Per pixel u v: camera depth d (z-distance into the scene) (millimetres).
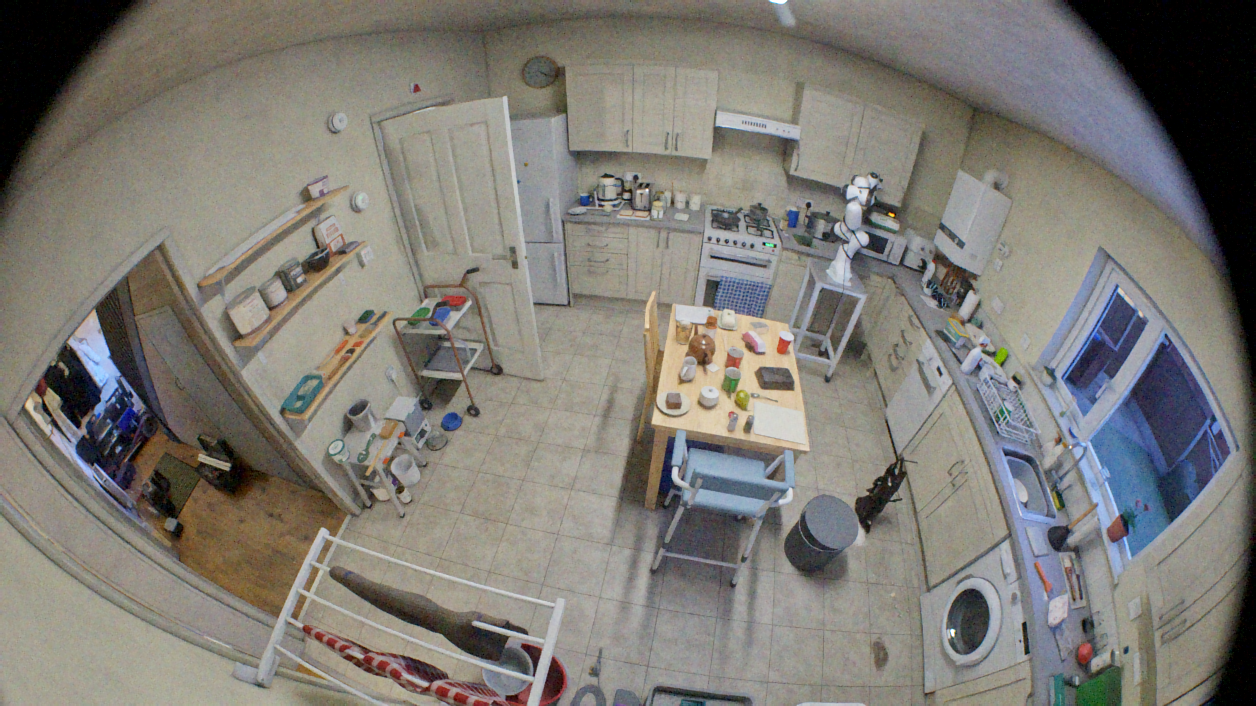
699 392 1799
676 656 1809
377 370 2273
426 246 2239
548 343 3226
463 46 1822
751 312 3084
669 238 2813
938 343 1881
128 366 1786
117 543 699
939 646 1532
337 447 1891
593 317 3438
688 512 2283
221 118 674
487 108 1425
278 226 1128
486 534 2222
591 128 2392
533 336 2614
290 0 334
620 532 2219
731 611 1930
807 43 1573
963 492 1612
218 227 941
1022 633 968
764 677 1714
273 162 1056
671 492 2112
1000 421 1459
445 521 2272
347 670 1722
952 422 1767
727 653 1802
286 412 1583
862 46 1210
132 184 452
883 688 1592
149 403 2199
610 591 2020
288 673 760
